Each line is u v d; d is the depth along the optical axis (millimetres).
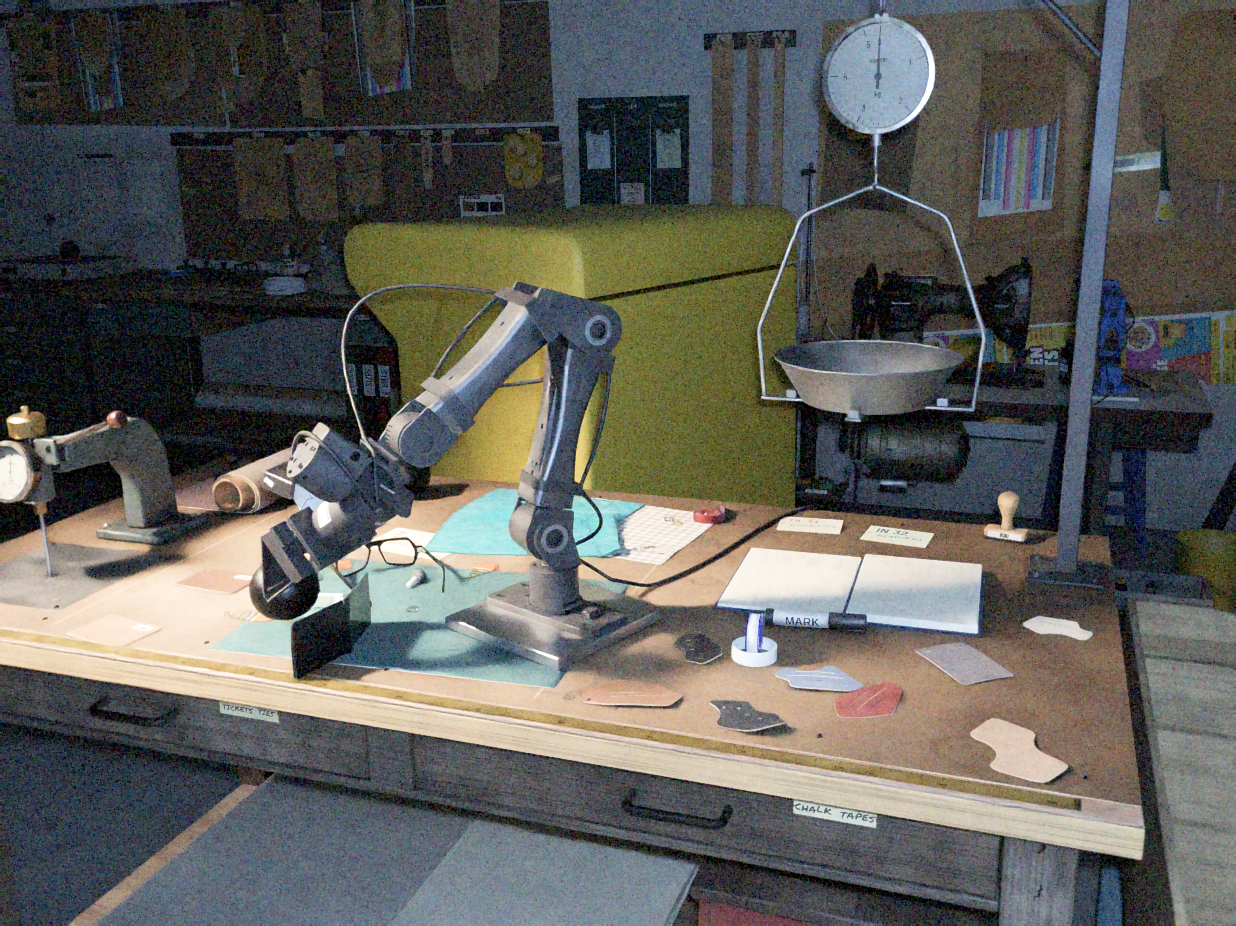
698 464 2609
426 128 5085
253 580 1455
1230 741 1433
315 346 5556
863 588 1610
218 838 2177
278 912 1966
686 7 4587
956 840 1215
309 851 2131
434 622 1554
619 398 2355
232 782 2824
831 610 1553
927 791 1145
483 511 1981
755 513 1979
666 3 4609
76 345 5216
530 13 4796
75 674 1499
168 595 1666
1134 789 1141
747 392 2729
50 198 5860
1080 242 4302
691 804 1312
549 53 4811
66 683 1596
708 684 1368
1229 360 4249
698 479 2617
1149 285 4262
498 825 2154
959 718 1281
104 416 5306
